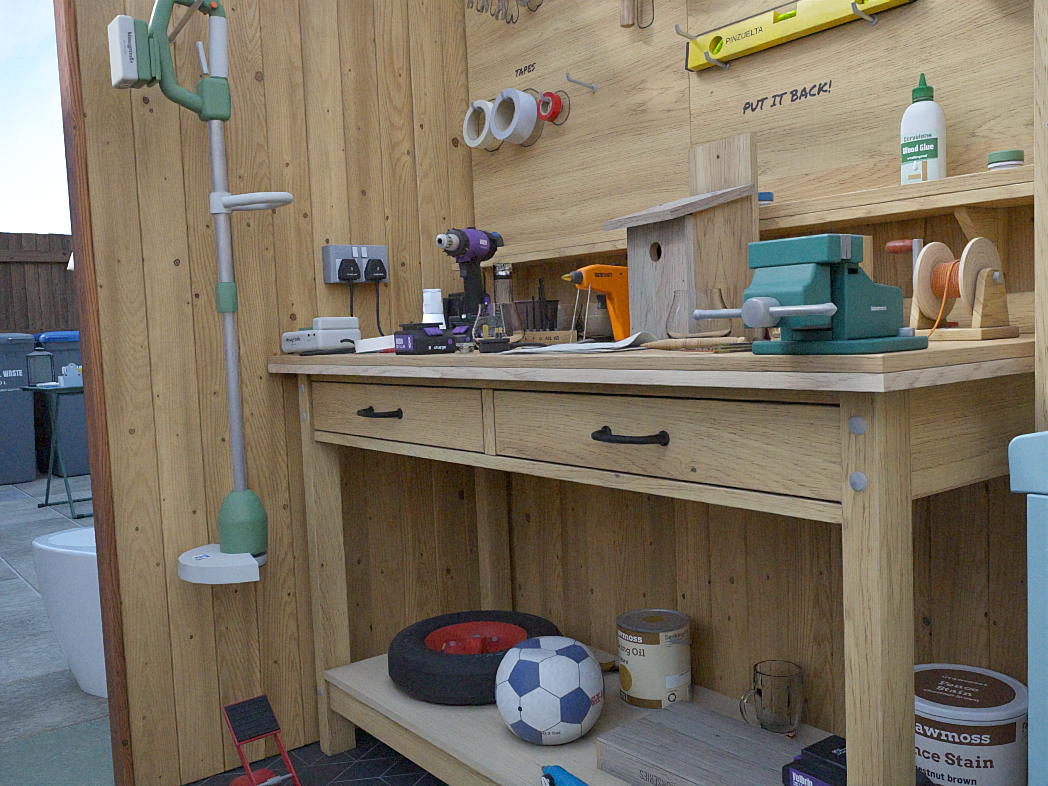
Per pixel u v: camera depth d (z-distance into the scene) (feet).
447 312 7.472
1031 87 4.531
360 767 7.078
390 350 6.343
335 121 7.460
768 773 4.913
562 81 7.186
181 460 6.808
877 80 5.155
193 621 6.898
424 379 5.797
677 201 5.391
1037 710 3.173
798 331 3.491
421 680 6.448
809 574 5.908
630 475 4.426
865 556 3.432
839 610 5.758
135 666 6.658
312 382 7.053
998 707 4.395
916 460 3.565
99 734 7.886
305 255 7.342
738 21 5.852
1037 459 3.115
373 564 7.796
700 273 4.981
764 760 5.058
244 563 6.251
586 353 4.578
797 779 4.477
